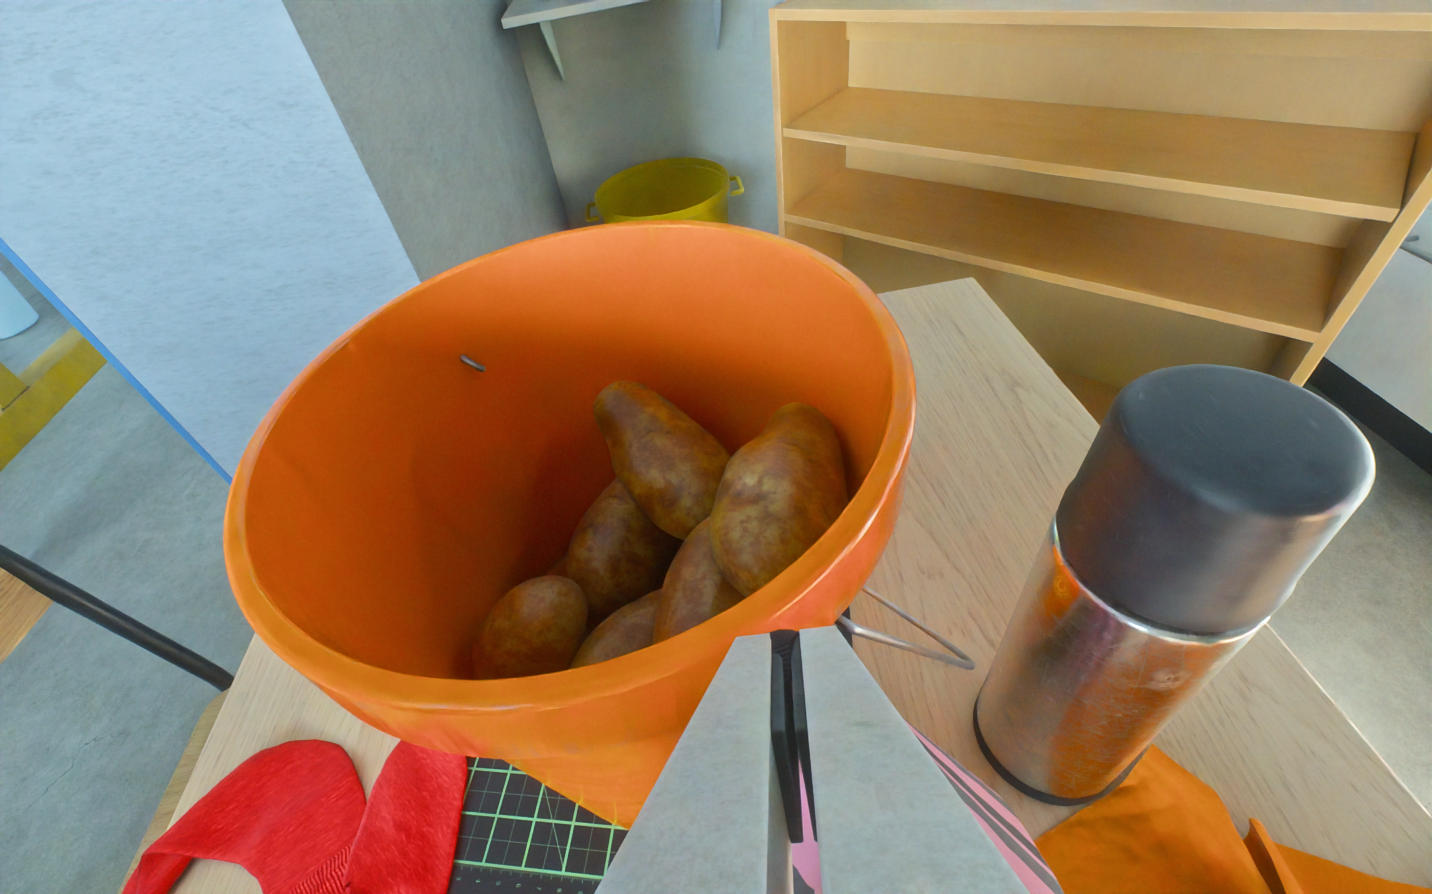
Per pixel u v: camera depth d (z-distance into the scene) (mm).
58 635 1509
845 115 1329
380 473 309
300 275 775
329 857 388
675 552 403
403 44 874
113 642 1469
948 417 581
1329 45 928
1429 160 789
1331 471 182
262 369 862
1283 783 346
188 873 396
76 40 596
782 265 301
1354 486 179
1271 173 911
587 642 303
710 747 87
